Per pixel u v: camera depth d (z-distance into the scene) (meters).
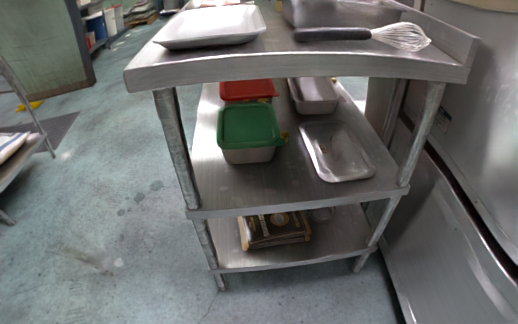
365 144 0.764
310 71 0.378
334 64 0.373
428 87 0.464
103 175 1.376
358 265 0.923
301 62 0.367
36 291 0.817
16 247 0.963
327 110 0.881
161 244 1.065
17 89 1.125
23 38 1.861
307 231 0.838
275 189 0.637
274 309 0.866
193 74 0.359
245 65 0.361
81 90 2.335
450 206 0.531
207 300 0.888
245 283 0.946
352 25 0.457
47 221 1.095
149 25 4.437
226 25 0.486
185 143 0.484
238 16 0.554
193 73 0.358
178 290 0.911
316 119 0.861
